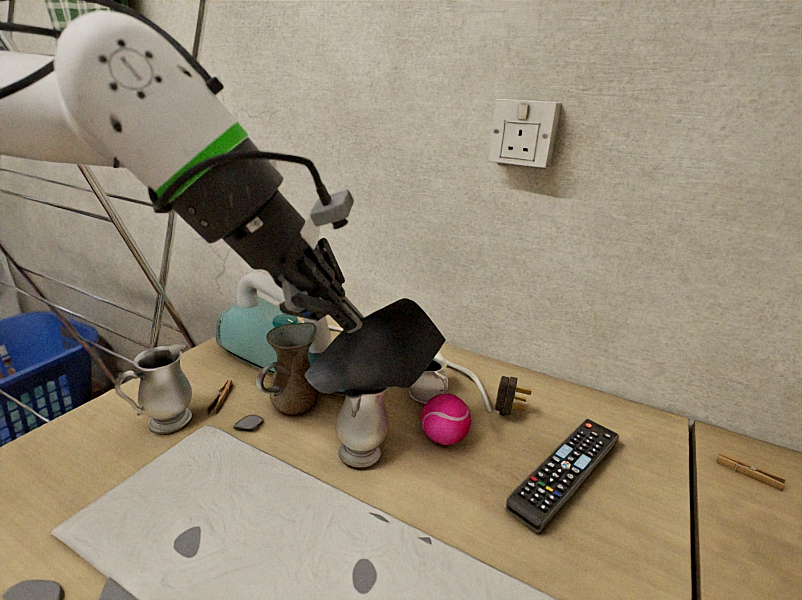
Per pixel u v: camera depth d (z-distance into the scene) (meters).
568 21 0.621
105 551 0.466
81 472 0.565
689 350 0.689
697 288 0.656
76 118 0.393
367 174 0.851
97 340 1.478
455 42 0.699
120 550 0.467
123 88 0.367
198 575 0.448
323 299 0.536
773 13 0.524
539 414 0.704
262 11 0.840
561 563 0.484
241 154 0.397
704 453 0.643
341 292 0.530
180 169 0.398
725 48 0.554
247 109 0.934
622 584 0.466
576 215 0.700
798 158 0.556
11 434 1.330
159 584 0.438
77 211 0.770
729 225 0.612
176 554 0.467
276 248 0.456
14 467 0.567
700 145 0.598
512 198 0.738
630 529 0.526
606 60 0.615
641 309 0.702
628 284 0.698
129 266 1.338
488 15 0.665
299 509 0.522
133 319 1.429
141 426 0.642
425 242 0.842
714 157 0.595
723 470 0.615
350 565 0.465
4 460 0.576
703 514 0.549
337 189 0.895
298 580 0.449
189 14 0.922
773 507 0.563
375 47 0.761
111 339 1.541
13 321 1.561
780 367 0.640
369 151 0.833
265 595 0.434
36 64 0.446
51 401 1.555
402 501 0.547
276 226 0.452
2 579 0.444
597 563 0.486
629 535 0.518
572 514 0.541
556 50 0.639
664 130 0.611
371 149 0.830
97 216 0.747
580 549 0.500
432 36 0.712
